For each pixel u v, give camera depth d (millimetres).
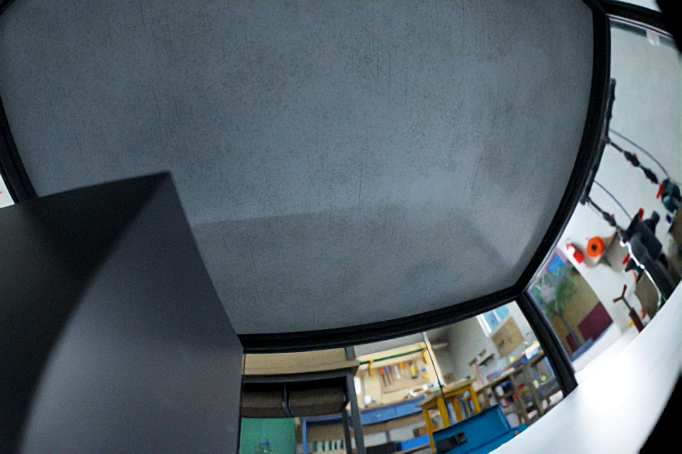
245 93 321
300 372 1097
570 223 1680
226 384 217
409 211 436
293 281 541
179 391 126
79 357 61
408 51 277
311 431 2473
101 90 299
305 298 579
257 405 1045
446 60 277
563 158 343
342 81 310
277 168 388
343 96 323
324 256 498
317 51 287
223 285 550
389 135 354
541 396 833
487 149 356
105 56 269
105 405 64
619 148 496
